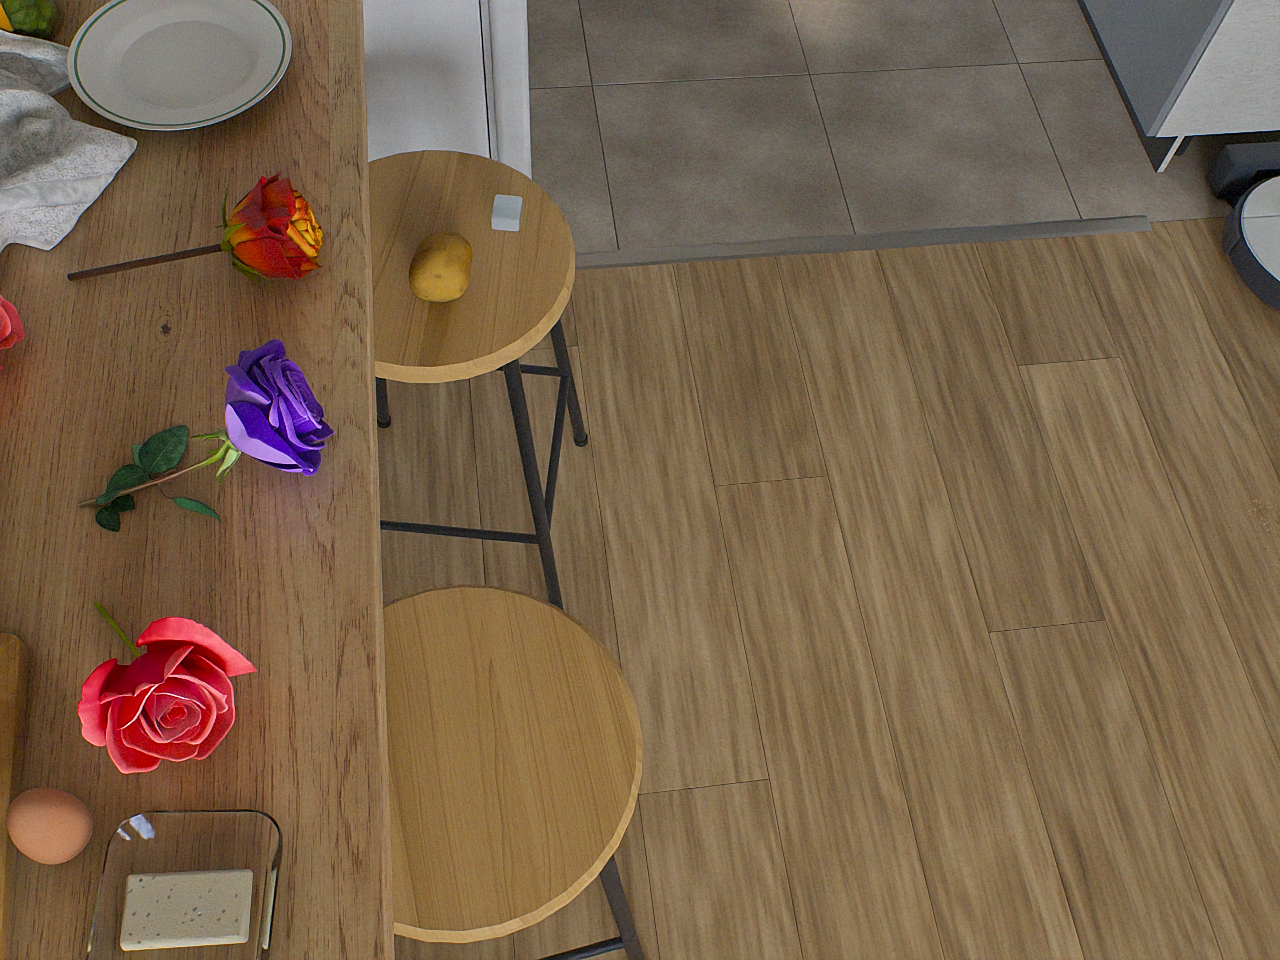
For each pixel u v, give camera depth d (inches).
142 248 40.39
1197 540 78.76
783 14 101.75
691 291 86.67
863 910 66.15
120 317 38.97
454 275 51.66
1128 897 67.25
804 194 91.86
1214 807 70.04
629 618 73.92
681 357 83.77
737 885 66.45
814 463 80.11
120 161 41.67
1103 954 65.68
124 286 39.58
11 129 41.80
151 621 33.92
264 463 35.41
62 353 38.17
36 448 36.44
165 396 37.59
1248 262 87.79
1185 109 89.04
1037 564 77.26
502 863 41.46
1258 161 90.93
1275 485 81.17
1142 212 92.79
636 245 88.50
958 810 69.16
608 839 42.05
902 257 89.29
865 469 80.08
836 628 74.33
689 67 98.00
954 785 69.87
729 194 91.45
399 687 44.35
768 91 97.13
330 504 36.04
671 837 67.54
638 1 101.59
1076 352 85.81
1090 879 67.63
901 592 75.77
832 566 76.42
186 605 34.22
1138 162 95.40
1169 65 87.31
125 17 44.85
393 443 79.14
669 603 74.56
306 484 36.33
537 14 100.15
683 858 67.01
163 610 34.10
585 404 81.45
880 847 67.89
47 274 39.65
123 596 34.25
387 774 33.19
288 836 31.23
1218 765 71.30
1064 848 68.41
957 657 73.81
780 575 75.91
